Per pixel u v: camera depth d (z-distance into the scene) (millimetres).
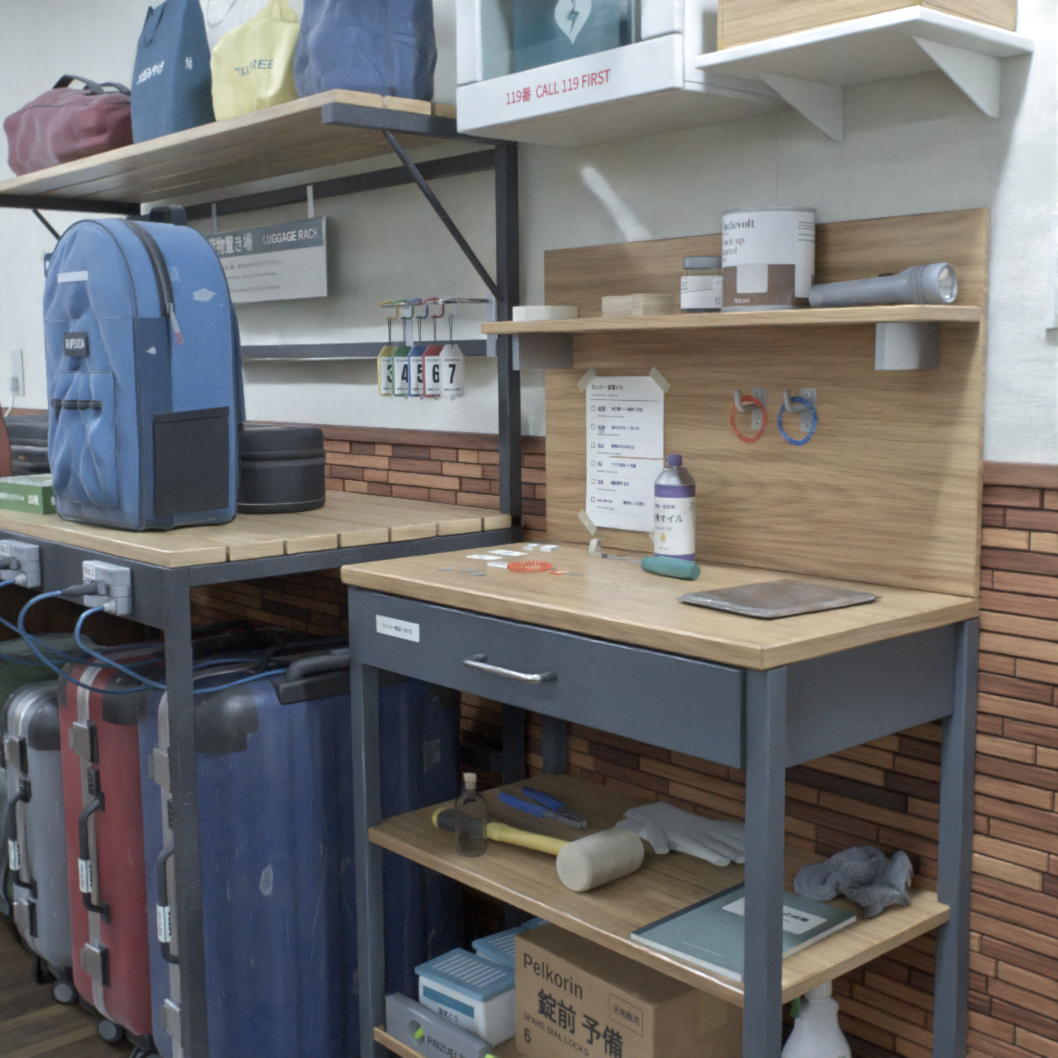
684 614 1421
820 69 1492
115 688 2051
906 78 1532
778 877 1307
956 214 1470
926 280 1424
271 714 1856
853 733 1390
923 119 1521
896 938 1473
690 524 1740
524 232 2036
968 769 1522
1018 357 1461
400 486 2319
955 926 1537
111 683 2065
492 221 2088
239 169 2392
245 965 1866
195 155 2233
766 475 1698
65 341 1908
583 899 1570
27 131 2582
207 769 1825
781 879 1311
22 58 3362
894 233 1530
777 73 1511
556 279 1952
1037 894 1494
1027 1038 1519
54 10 3199
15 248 3504
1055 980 1490
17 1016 2352
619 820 1836
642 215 1853
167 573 1685
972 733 1520
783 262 1541
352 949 1976
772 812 1292
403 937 2030
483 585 1615
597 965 1671
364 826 1814
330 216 2416
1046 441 1446
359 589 1764
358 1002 1991
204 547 1712
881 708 1419
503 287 2000
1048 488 1436
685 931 1463
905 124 1539
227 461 1910
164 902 1880
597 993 1638
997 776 1521
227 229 2690
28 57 3335
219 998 1864
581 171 1934
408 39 1893
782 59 1439
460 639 1610
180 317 1846
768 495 1698
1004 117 1449
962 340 1478
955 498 1502
